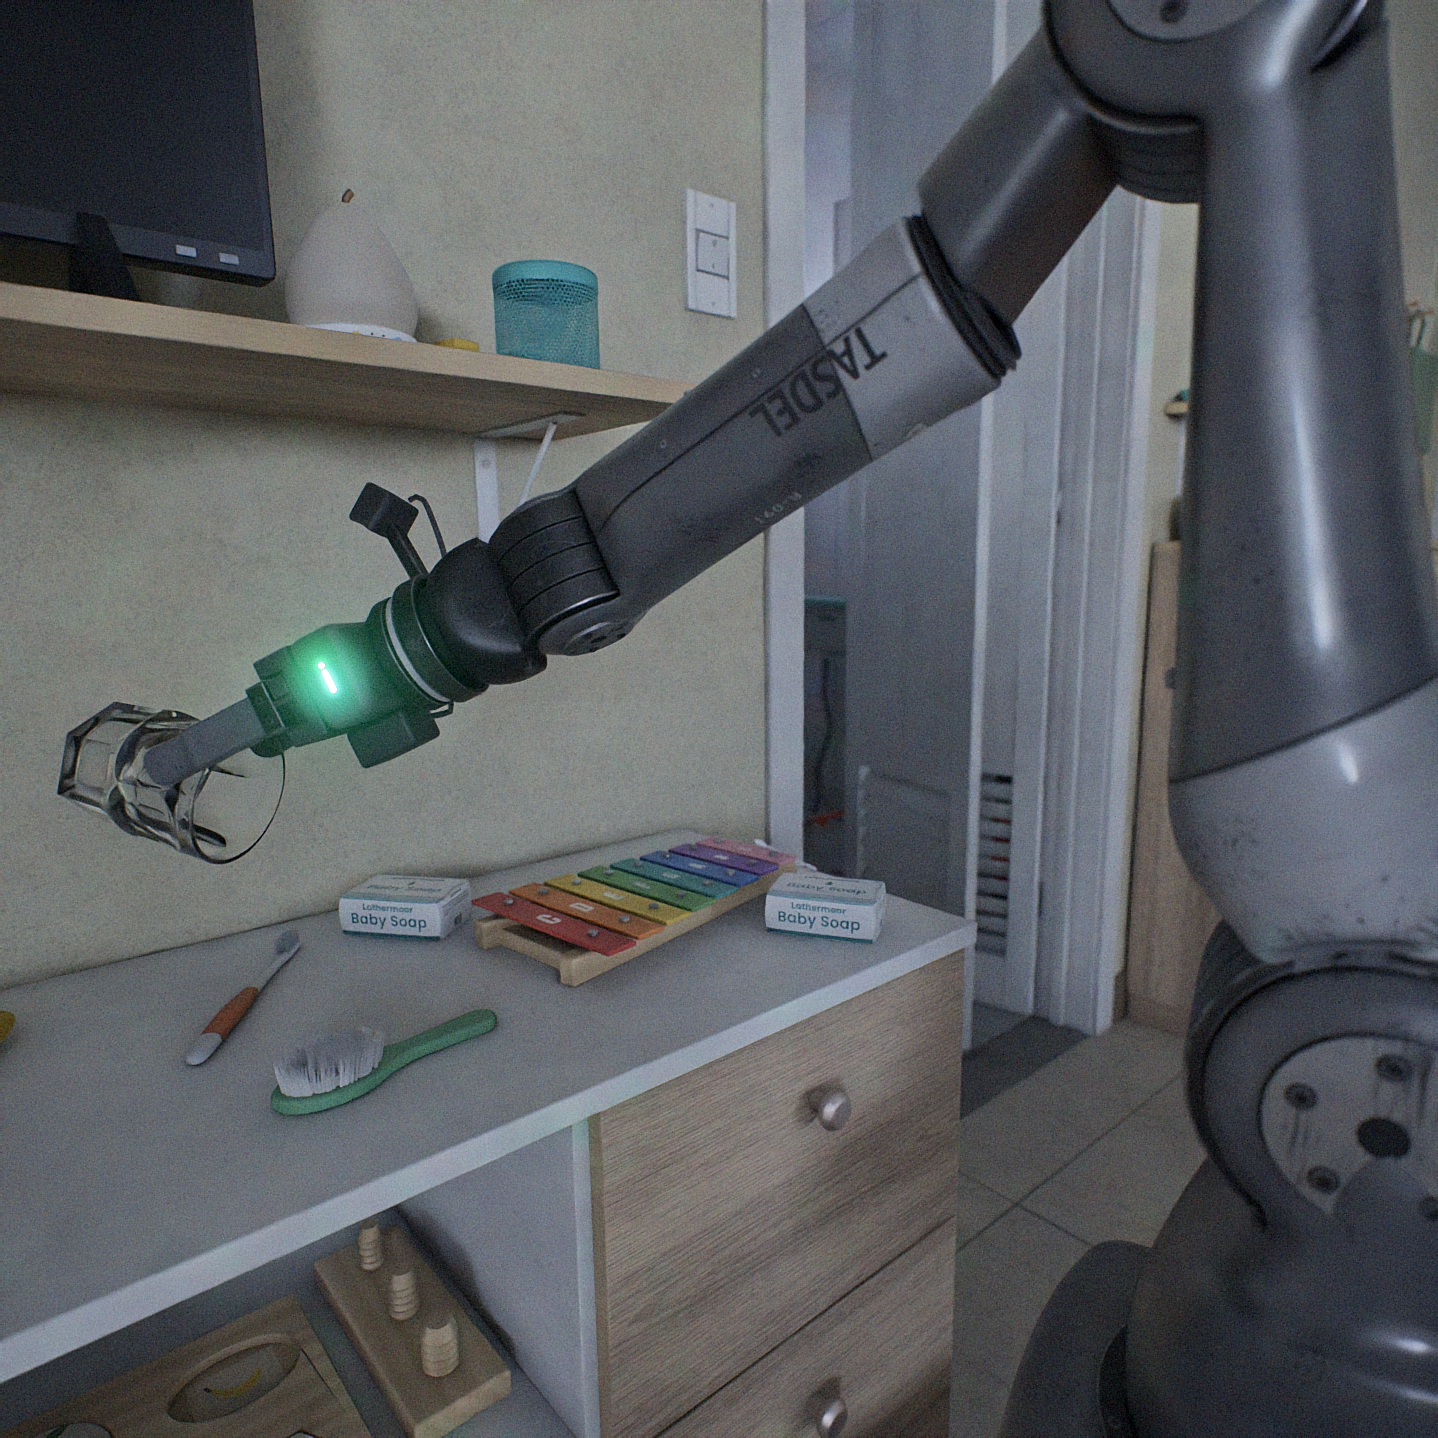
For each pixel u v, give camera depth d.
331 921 0.815
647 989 0.676
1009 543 1.803
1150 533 1.770
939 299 0.345
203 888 0.780
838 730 3.372
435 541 0.872
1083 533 1.728
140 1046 0.604
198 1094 0.548
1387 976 0.293
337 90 0.773
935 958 0.761
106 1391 0.650
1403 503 0.292
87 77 0.560
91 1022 0.638
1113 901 1.827
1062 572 1.781
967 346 0.352
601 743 1.020
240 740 0.470
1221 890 0.319
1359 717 0.288
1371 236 0.285
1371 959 0.299
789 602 1.162
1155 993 1.865
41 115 0.548
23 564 0.676
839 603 2.602
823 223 3.150
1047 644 1.792
